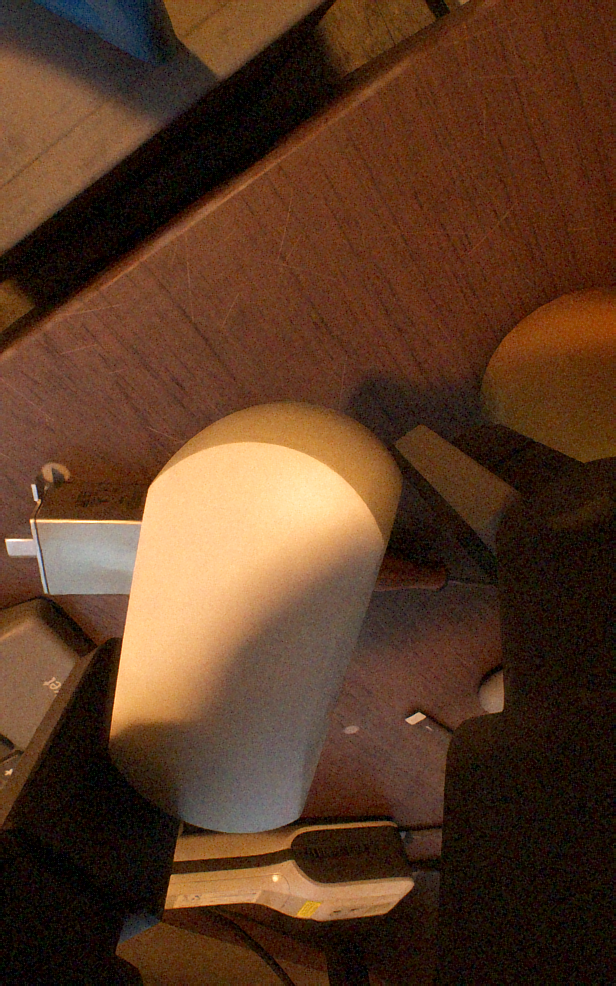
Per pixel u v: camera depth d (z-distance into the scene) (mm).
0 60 286
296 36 350
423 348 219
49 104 299
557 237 200
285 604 56
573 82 173
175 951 539
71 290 528
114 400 216
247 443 54
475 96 172
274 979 627
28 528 247
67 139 309
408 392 229
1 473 229
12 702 270
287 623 57
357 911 417
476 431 73
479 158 182
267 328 207
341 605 55
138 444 229
